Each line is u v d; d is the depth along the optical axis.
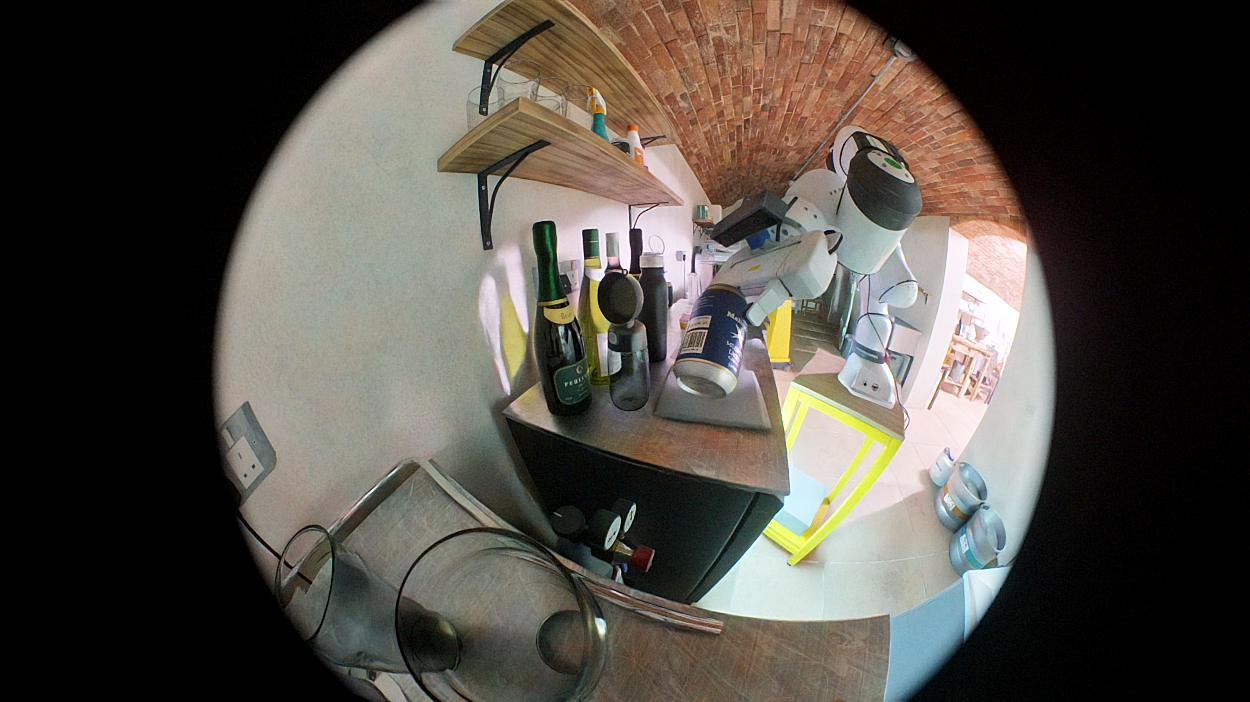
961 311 1.302
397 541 0.157
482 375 0.440
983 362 1.076
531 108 0.165
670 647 0.113
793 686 0.055
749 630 0.115
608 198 0.732
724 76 0.620
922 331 1.295
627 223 0.911
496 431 0.491
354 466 0.191
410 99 0.106
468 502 0.193
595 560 0.349
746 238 0.256
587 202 0.640
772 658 0.086
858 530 0.784
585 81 0.322
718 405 0.419
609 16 0.209
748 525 0.312
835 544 0.773
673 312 0.985
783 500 0.269
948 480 0.590
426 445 0.326
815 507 0.780
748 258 0.285
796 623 0.107
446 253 0.310
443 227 0.287
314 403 0.133
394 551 0.145
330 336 0.153
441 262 0.306
